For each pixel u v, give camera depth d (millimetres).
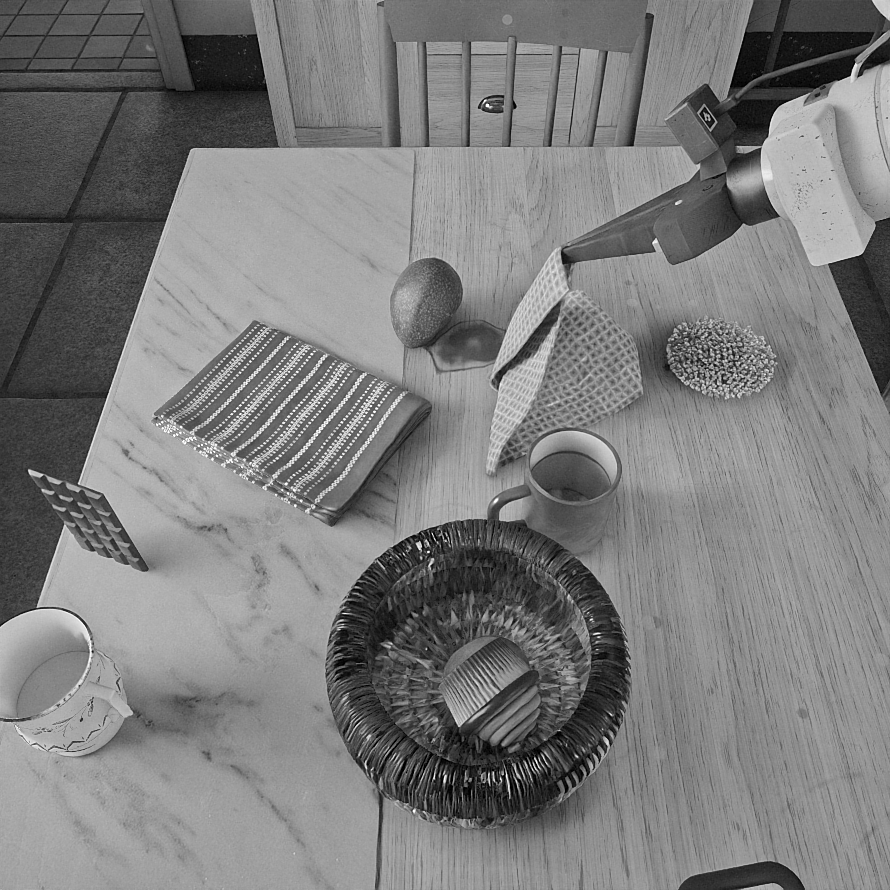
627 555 744
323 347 901
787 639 694
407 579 679
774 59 2373
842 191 532
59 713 571
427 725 639
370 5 2035
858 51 541
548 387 858
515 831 605
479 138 2311
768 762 634
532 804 544
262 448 801
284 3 2033
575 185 1075
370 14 2052
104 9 2997
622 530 759
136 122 2549
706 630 699
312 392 848
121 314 2038
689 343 890
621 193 1064
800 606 712
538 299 768
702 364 873
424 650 675
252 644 694
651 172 1091
